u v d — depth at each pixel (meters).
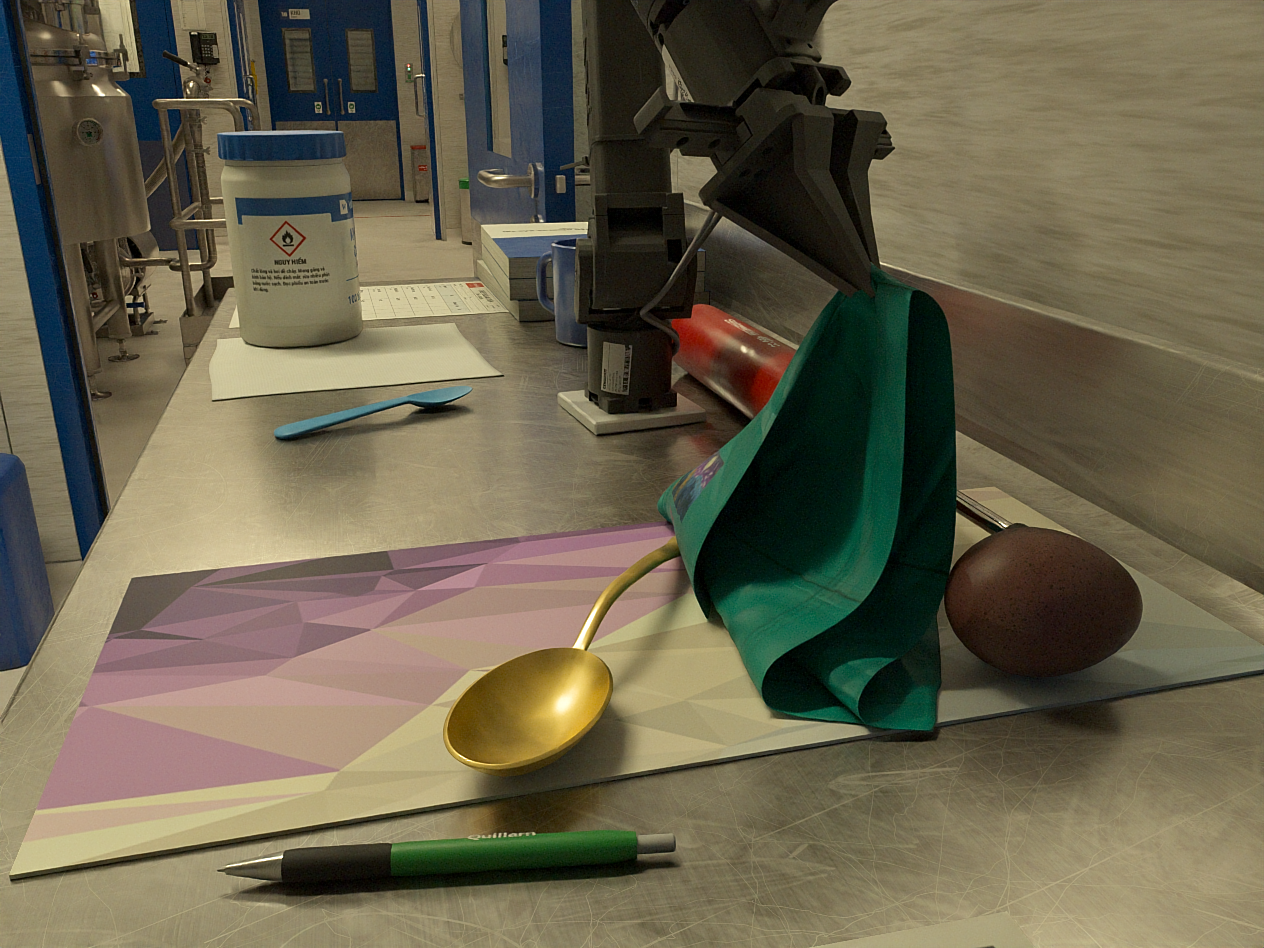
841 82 0.467
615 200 0.699
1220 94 0.566
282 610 0.482
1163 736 0.388
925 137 0.852
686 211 1.266
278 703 0.408
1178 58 0.592
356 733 0.389
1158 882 0.316
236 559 0.540
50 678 0.430
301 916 0.305
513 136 1.767
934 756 0.377
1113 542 0.556
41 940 0.296
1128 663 0.434
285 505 0.610
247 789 0.358
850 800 0.354
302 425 0.736
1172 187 0.604
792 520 0.495
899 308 0.422
